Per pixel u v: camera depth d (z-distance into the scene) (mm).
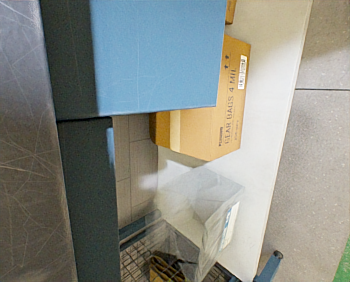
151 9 102
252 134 634
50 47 75
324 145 682
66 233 54
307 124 709
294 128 743
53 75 77
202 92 150
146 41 104
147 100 114
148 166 1076
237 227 740
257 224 674
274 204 850
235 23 616
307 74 685
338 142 652
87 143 110
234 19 617
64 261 56
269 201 646
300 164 748
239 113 620
